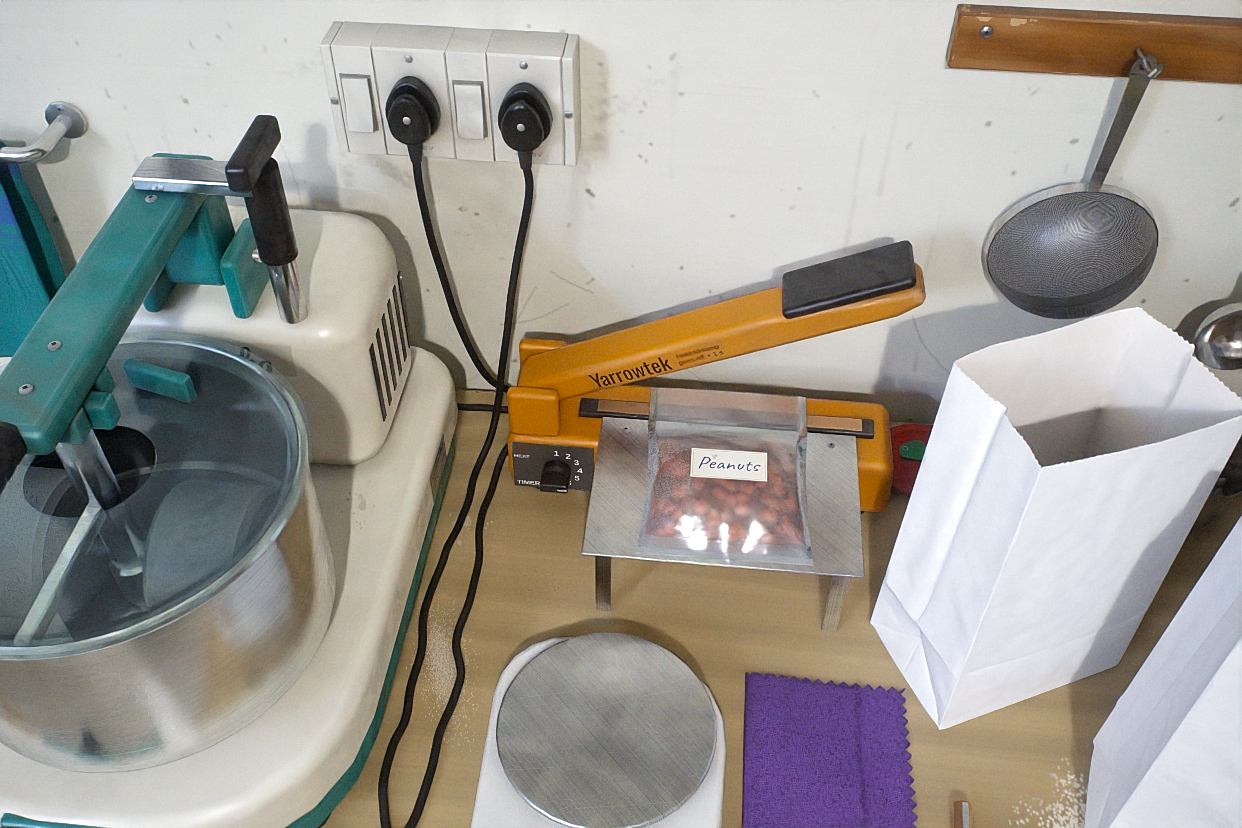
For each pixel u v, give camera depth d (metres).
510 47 0.793
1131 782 0.676
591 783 0.743
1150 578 0.760
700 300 0.965
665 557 0.821
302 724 0.703
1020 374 0.722
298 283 0.737
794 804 0.762
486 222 0.931
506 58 0.787
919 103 0.819
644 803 0.734
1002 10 0.756
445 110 0.821
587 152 0.875
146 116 0.892
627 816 0.728
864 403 0.942
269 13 0.821
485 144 0.837
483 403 1.034
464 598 0.884
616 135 0.862
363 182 0.915
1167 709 0.655
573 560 0.910
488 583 0.894
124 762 0.641
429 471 0.863
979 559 0.706
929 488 0.743
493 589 0.890
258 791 0.675
